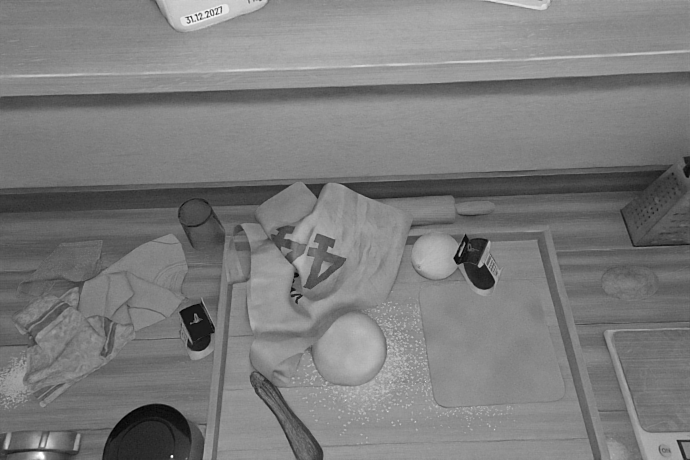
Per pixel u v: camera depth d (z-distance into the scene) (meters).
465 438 0.781
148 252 0.961
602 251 0.957
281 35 0.449
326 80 0.441
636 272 0.908
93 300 0.915
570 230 0.981
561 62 0.432
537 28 0.446
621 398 0.824
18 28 0.458
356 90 0.778
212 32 0.452
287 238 0.821
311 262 0.817
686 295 0.910
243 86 0.444
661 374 0.819
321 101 0.796
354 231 0.853
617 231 0.978
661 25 0.444
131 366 0.865
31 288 0.938
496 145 0.906
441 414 0.799
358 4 0.468
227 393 0.821
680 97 0.817
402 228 0.901
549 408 0.801
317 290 0.844
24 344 0.890
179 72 0.429
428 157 0.930
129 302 0.917
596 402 0.821
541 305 0.886
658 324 0.884
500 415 0.796
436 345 0.850
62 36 0.452
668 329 0.860
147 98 0.781
